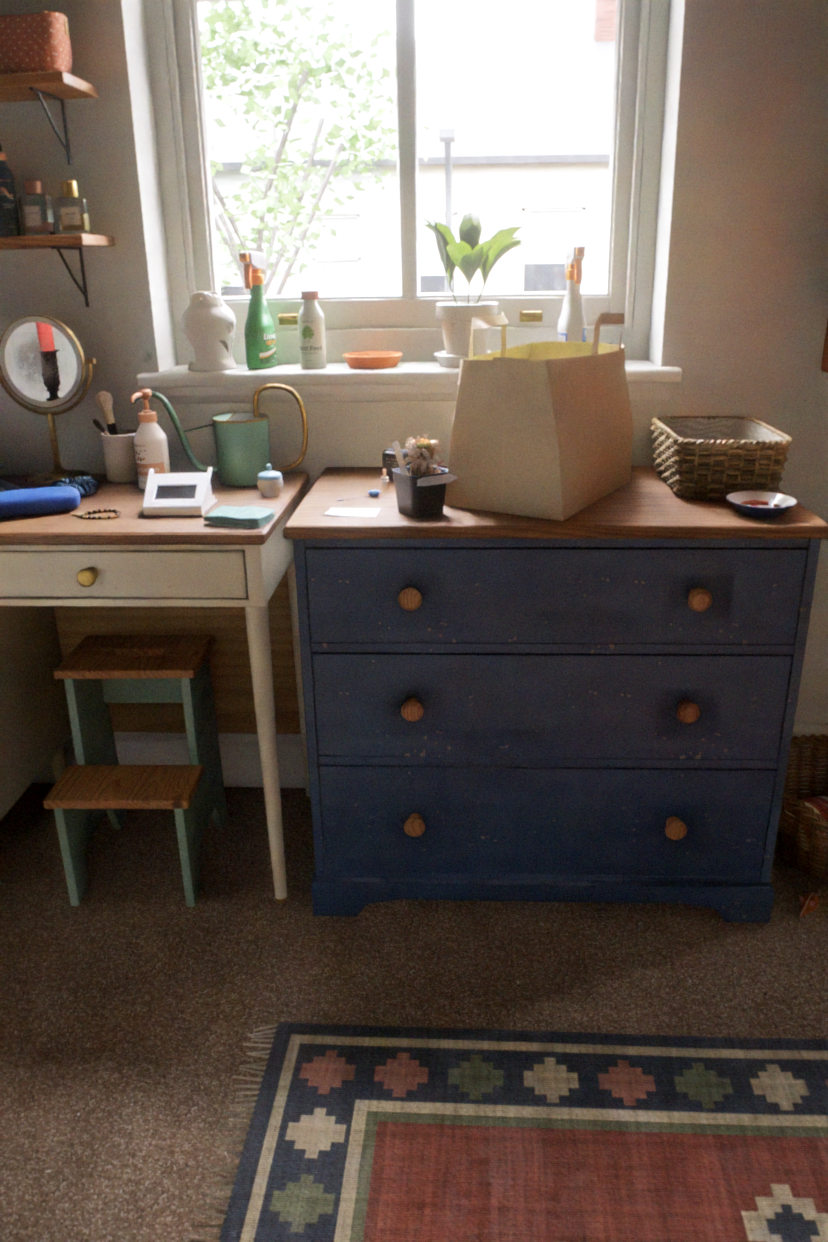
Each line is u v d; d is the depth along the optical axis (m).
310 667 1.549
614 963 1.590
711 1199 1.169
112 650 1.809
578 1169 1.215
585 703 1.548
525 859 1.667
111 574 1.510
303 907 1.744
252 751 2.117
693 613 1.481
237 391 1.827
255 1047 1.427
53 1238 1.135
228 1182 1.210
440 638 1.518
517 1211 1.161
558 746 1.580
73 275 1.721
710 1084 1.340
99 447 1.900
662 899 1.670
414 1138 1.265
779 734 1.552
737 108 1.619
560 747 1.581
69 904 1.758
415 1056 1.401
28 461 1.917
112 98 1.661
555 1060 1.389
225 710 2.065
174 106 1.777
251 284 1.771
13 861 1.888
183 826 1.689
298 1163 1.230
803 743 1.997
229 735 2.106
